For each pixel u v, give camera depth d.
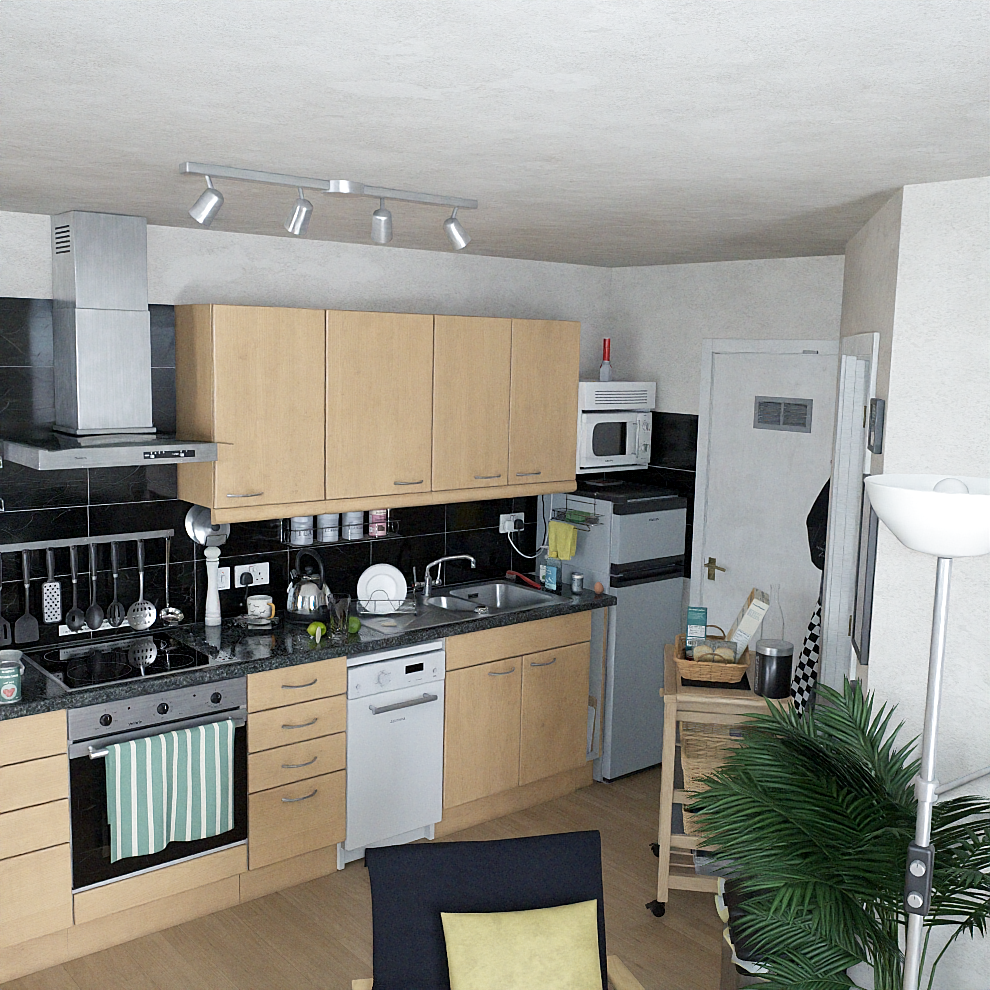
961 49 1.444
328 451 4.110
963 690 2.569
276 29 1.429
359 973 3.469
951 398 2.542
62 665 3.597
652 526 4.934
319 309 4.015
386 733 4.118
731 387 4.886
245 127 2.087
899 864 2.422
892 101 1.747
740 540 4.906
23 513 3.730
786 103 1.779
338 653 3.908
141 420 3.715
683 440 5.111
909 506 1.806
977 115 1.833
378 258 4.528
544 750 4.669
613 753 4.950
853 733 2.602
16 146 2.357
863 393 3.735
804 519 4.637
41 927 3.353
